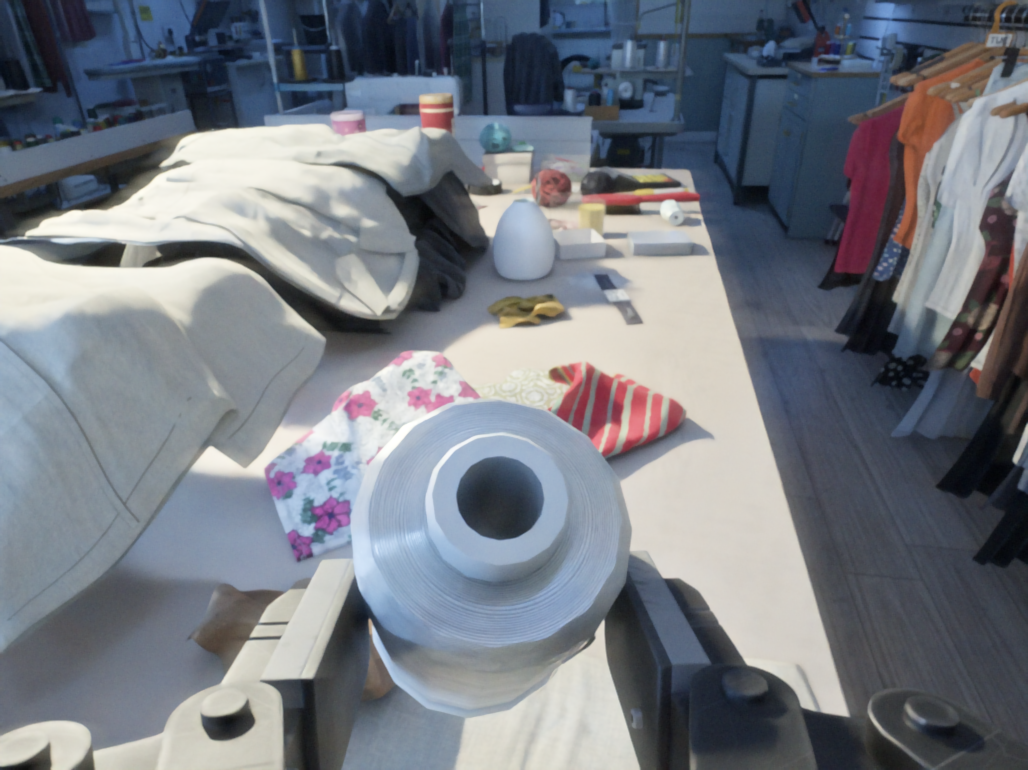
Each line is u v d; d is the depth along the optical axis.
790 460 2.065
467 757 0.411
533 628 0.089
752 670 0.082
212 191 0.897
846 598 1.586
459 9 4.366
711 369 0.840
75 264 1.082
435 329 0.957
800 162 3.768
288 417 0.757
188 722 0.073
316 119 2.448
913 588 1.609
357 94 2.688
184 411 0.514
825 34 4.170
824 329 2.879
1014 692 1.364
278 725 0.073
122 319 0.508
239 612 0.453
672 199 1.438
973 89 1.718
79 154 2.629
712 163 5.850
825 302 3.135
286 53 6.598
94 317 0.493
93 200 4.562
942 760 0.067
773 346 2.745
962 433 1.954
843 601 1.578
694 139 6.716
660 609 0.098
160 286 0.612
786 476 1.996
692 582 0.533
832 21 4.630
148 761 0.074
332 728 0.092
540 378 0.775
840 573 1.656
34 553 0.431
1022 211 1.414
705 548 0.566
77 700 0.450
